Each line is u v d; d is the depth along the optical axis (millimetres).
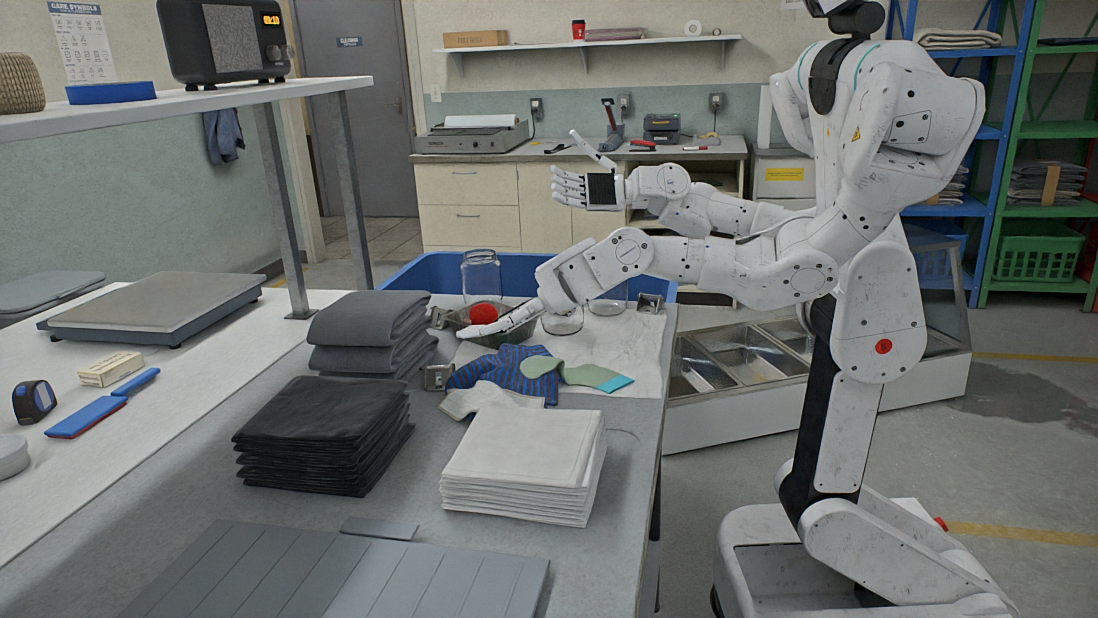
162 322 1483
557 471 923
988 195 3927
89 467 1087
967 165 3966
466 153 3991
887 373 1212
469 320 1481
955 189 3716
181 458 1099
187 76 1179
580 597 788
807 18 3881
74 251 3371
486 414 1068
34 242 3170
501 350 1350
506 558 833
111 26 3528
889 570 1387
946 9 3721
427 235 4190
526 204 3978
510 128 4046
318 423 1012
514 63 4328
